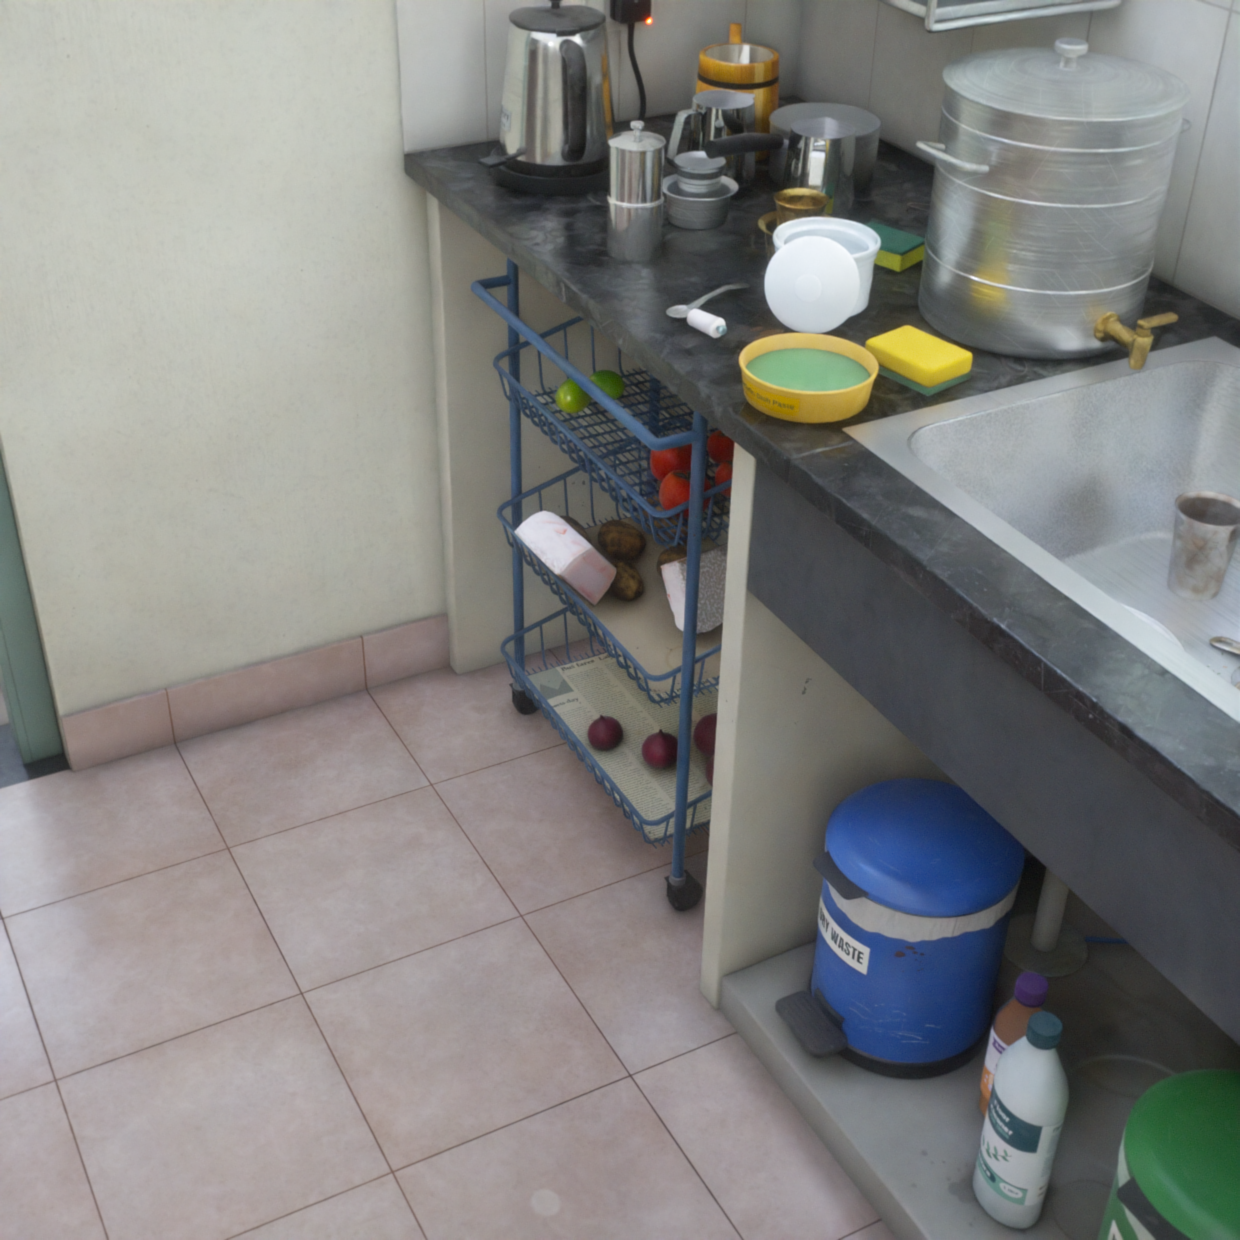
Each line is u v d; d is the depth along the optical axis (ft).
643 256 6.370
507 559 8.622
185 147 6.910
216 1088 6.574
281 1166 6.278
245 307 7.389
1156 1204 4.922
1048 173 5.372
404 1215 6.111
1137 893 4.334
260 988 7.011
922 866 5.999
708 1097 6.580
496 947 7.230
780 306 5.833
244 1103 6.516
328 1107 6.508
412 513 8.361
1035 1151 5.634
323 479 8.019
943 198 5.695
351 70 7.077
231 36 6.772
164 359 7.332
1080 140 5.299
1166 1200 4.908
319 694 8.613
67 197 6.786
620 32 7.546
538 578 8.783
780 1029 6.616
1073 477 5.738
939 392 5.515
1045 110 5.295
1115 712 4.093
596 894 7.510
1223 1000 4.144
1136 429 5.779
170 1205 6.128
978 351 5.781
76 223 6.856
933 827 6.131
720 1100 6.569
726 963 6.823
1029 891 7.289
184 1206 6.126
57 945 7.194
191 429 7.562
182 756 8.262
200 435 7.598
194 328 7.326
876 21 7.447
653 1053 6.759
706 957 6.890
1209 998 4.188
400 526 8.366
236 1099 6.532
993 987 6.384
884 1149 6.149
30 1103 6.498
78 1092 6.546
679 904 7.351
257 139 7.035
